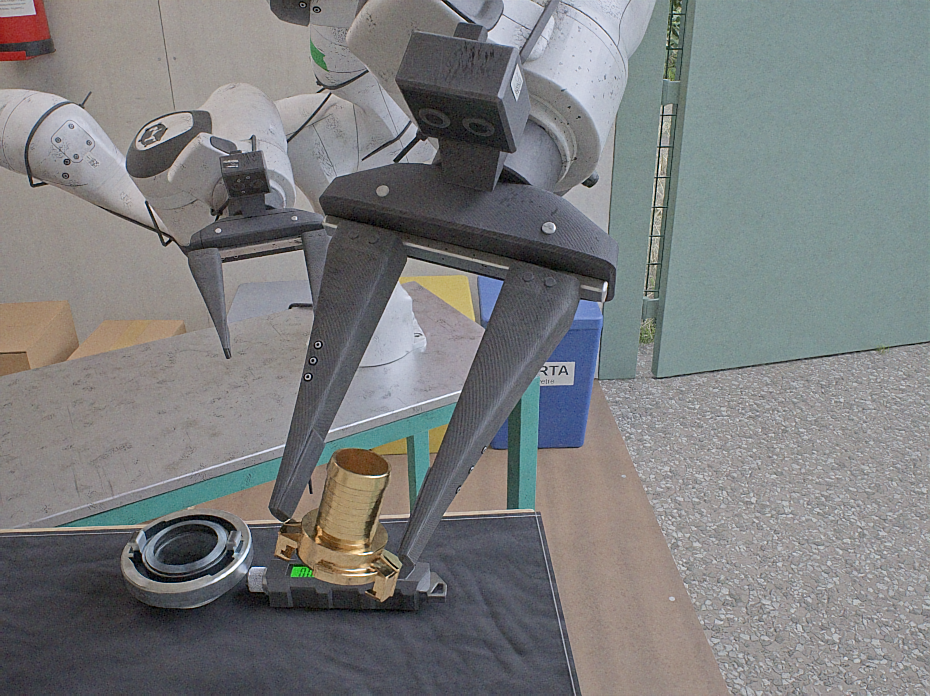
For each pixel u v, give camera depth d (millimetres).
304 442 317
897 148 2371
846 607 1663
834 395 2442
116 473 972
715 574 1760
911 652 1551
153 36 2027
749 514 1942
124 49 2037
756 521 1918
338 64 955
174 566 585
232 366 1216
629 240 2345
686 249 2352
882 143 2351
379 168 364
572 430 2171
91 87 2072
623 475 2087
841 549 1823
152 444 1028
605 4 380
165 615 592
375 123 1051
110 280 2310
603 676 1515
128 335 2070
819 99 2241
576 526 1908
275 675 542
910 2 2177
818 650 1562
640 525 1908
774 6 2094
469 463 312
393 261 355
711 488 2037
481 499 2005
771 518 1927
